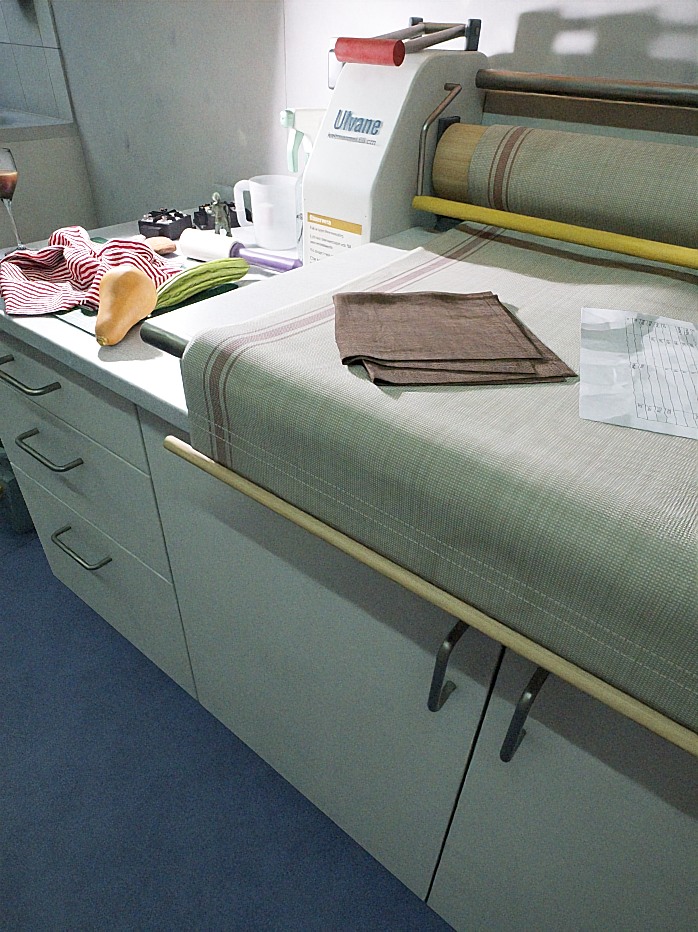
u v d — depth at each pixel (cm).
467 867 72.4
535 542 34.0
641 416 41.5
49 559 129.6
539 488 34.1
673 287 60.5
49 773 108.7
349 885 96.1
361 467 40.5
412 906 94.1
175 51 118.0
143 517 85.8
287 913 92.8
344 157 72.3
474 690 55.1
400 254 70.0
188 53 116.2
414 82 68.4
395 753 70.6
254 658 84.0
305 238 79.6
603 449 38.0
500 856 66.2
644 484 34.9
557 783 53.8
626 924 57.1
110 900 93.5
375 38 72.2
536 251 69.8
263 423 45.1
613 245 62.5
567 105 75.5
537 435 39.1
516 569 36.1
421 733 64.7
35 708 118.7
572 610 34.9
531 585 36.0
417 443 37.9
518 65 81.5
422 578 42.5
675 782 44.7
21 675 124.5
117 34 125.7
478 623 39.8
